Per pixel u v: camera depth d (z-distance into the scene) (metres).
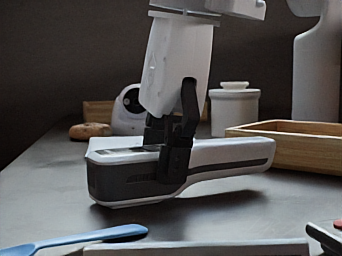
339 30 0.975
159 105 0.488
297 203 0.532
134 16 1.548
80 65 1.554
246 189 0.595
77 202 0.548
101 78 1.568
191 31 0.478
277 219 0.478
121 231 0.426
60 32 1.531
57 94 1.560
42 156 0.834
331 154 0.645
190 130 0.478
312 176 0.658
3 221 0.484
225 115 1.009
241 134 0.728
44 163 0.773
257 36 1.603
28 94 1.550
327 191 0.580
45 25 1.522
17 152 1.575
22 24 1.514
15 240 0.430
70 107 1.571
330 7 0.943
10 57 1.526
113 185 0.499
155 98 0.498
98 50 1.553
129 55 1.566
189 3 0.480
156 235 0.438
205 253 0.264
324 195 0.563
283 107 1.652
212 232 0.444
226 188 0.601
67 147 0.924
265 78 1.629
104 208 0.523
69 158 0.812
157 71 0.498
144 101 0.539
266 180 0.639
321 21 0.948
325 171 0.654
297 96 1.005
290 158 0.683
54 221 0.482
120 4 1.538
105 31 1.546
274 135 0.694
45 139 1.030
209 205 0.529
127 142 0.869
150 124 0.581
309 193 0.572
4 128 1.558
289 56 1.626
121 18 1.545
